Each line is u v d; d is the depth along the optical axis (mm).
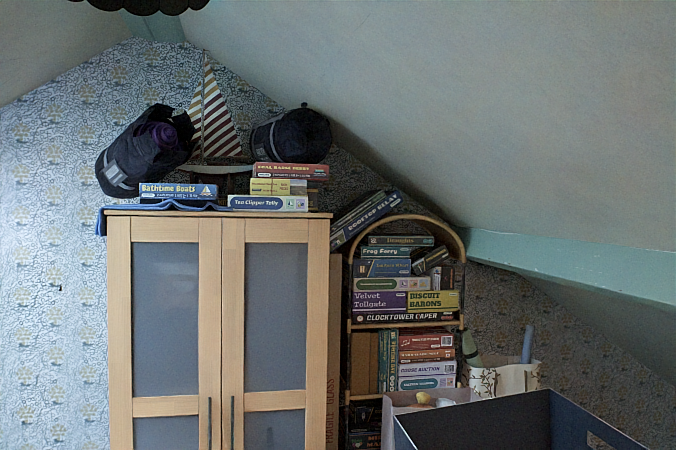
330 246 2069
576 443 1208
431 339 2182
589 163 1060
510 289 2607
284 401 1860
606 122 882
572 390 2722
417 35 1004
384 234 2236
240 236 1796
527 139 1135
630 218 1182
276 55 1666
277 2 1261
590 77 795
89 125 2143
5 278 2100
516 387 2236
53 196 2126
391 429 1954
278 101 2266
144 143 1741
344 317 2162
